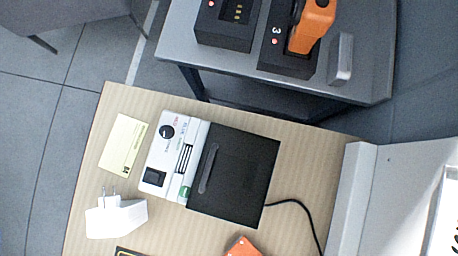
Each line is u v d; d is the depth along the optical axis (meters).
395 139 0.433
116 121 0.505
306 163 0.488
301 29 0.377
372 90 0.505
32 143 1.381
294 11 0.391
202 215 0.479
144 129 0.501
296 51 0.461
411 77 0.417
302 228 0.471
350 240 0.407
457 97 0.296
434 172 0.279
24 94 1.424
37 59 1.454
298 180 0.484
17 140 1.385
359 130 0.590
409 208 0.310
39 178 1.352
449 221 0.227
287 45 0.474
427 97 0.364
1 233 1.308
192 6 0.538
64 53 1.453
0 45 1.481
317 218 0.473
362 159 0.425
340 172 0.484
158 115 0.507
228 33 0.463
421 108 0.375
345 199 0.434
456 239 0.207
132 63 1.430
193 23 0.532
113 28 1.465
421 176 0.302
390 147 0.391
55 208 1.327
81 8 1.025
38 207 1.329
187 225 0.477
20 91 1.428
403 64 0.450
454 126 0.294
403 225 0.313
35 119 1.400
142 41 1.448
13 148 1.379
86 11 1.055
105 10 1.075
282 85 0.523
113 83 0.518
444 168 0.253
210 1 0.473
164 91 1.404
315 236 0.457
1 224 1.316
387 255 0.327
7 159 1.371
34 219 1.319
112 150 0.497
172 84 1.408
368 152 0.427
